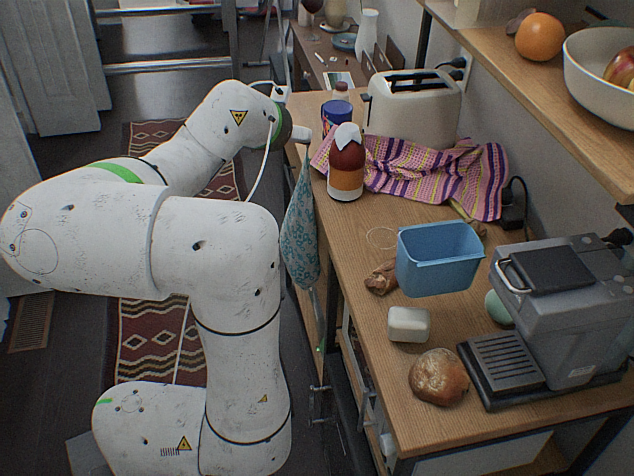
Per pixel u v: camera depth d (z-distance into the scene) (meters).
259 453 0.760
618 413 0.977
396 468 0.932
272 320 0.613
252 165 2.952
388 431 1.084
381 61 1.954
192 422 0.793
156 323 2.126
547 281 0.752
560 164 1.175
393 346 0.999
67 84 2.911
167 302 2.208
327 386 1.461
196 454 0.783
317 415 1.865
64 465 1.699
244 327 0.585
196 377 1.953
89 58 3.072
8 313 2.141
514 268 0.783
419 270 0.870
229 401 0.688
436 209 1.301
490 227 1.259
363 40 2.052
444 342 1.010
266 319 0.599
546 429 0.943
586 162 0.648
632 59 0.697
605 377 0.927
